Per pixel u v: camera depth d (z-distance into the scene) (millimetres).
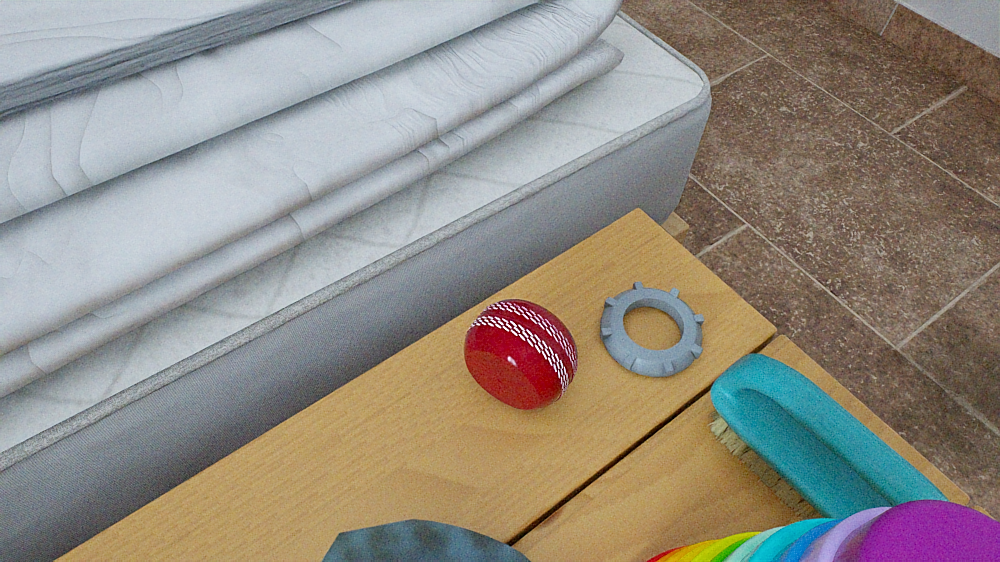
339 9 480
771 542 225
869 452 338
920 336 1006
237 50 449
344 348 512
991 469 884
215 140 432
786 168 1217
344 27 464
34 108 413
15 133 397
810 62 1406
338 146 426
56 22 416
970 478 877
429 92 459
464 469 409
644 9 1516
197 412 458
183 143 406
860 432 345
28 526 434
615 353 449
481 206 512
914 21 1391
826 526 208
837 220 1143
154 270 376
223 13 431
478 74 470
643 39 631
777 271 1076
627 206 636
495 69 473
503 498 399
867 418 433
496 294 487
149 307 391
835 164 1225
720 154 1237
